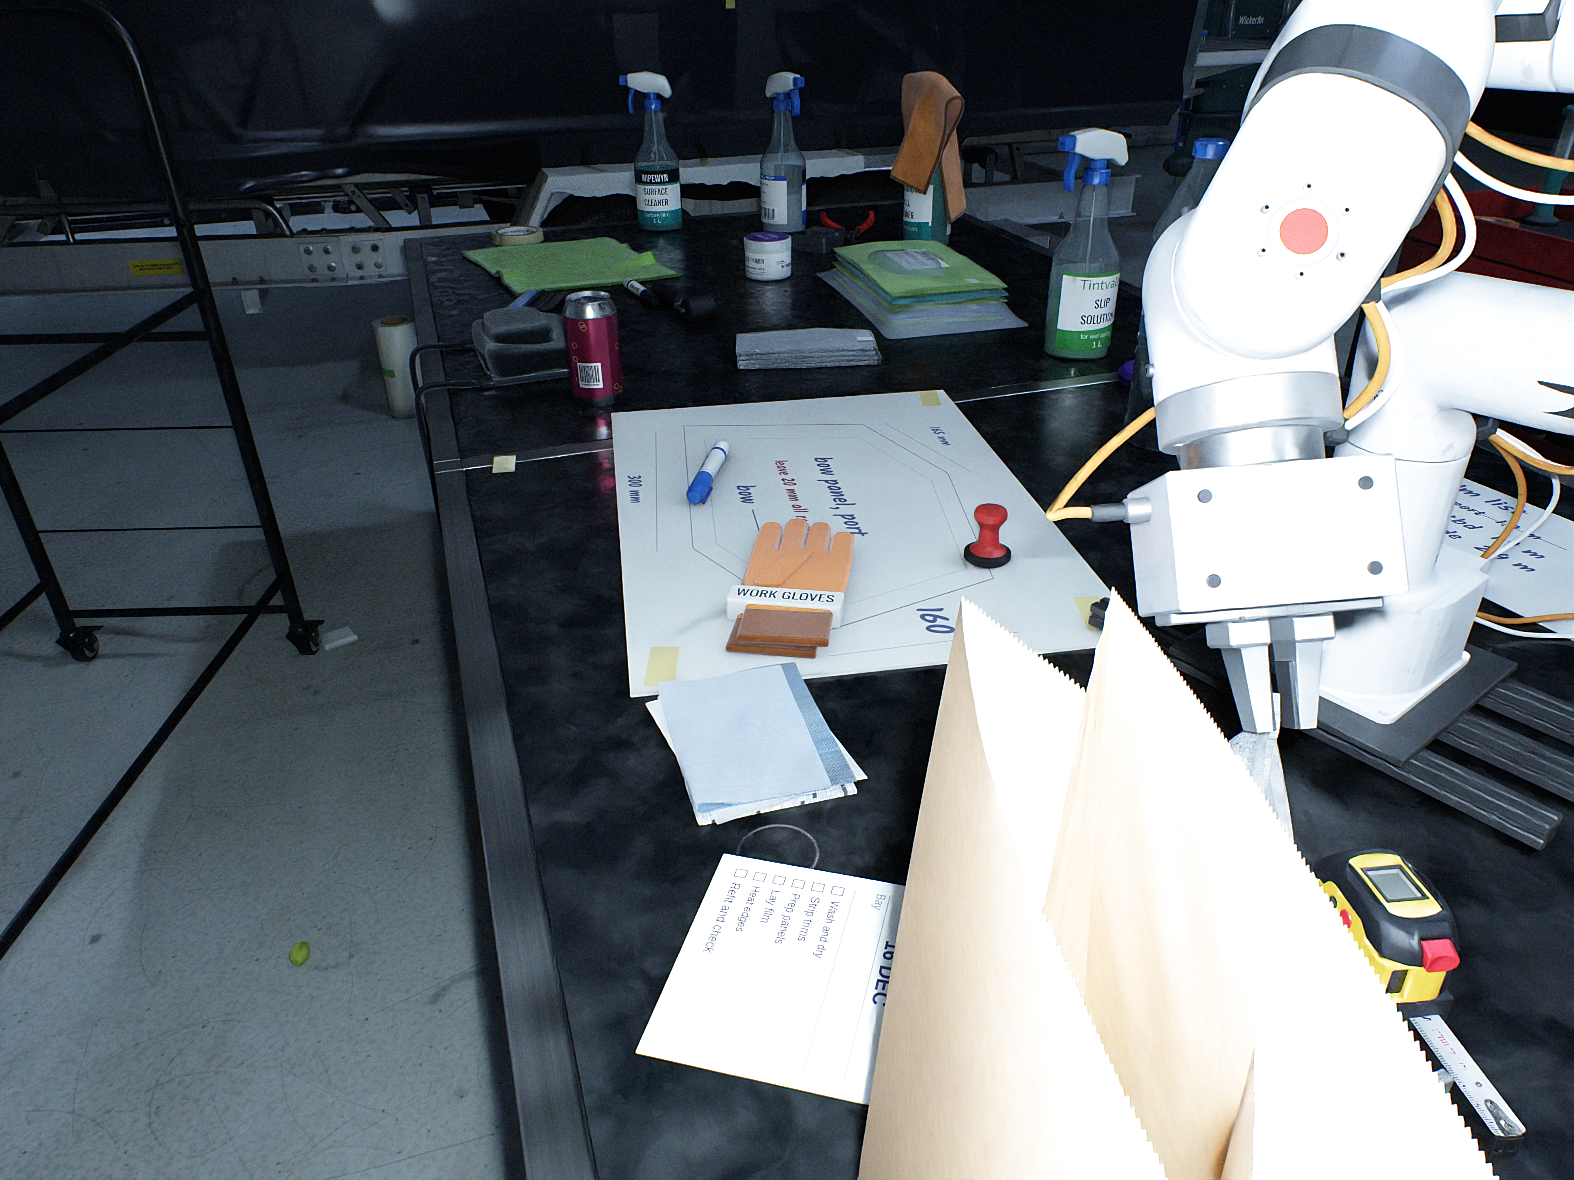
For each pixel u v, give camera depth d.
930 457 1.215
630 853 0.690
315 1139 1.408
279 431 3.507
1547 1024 0.574
